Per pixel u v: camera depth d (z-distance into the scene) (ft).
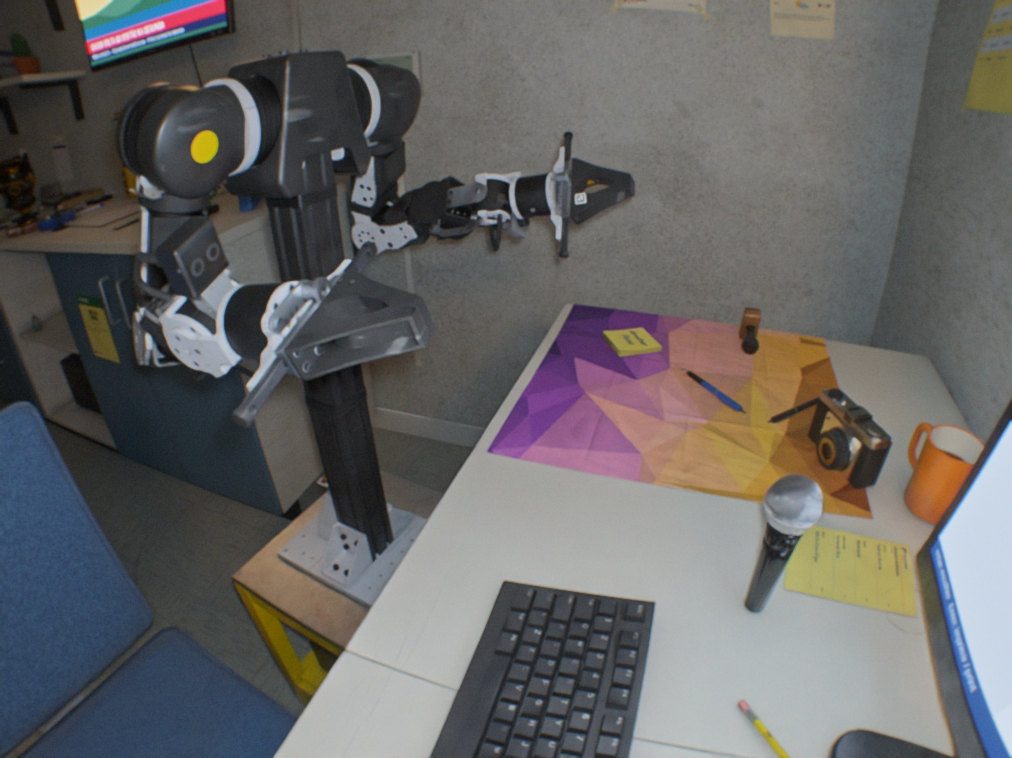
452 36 4.293
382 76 2.138
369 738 1.278
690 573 1.744
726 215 4.304
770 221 4.197
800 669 1.385
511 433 2.442
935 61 3.012
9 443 1.824
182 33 4.375
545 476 2.196
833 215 3.984
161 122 1.361
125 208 5.194
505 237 5.057
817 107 3.641
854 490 2.016
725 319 4.728
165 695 2.212
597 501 2.064
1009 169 2.170
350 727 1.303
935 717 1.178
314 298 1.297
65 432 6.662
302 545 3.061
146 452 5.479
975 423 2.352
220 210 4.563
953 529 1.209
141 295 1.722
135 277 1.287
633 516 1.988
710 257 4.517
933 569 1.245
